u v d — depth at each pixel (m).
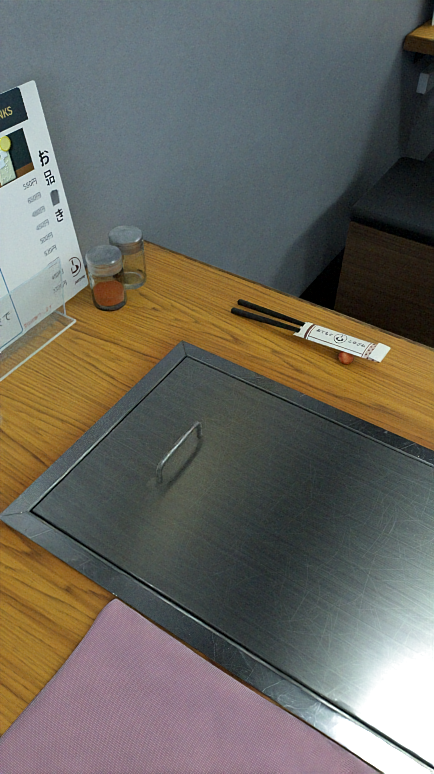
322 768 0.492
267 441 0.744
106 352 0.860
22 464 0.723
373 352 0.820
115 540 0.648
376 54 1.743
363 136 1.922
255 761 0.503
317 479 0.705
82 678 0.548
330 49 1.479
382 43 1.748
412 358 0.856
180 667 0.546
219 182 1.283
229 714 0.521
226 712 0.522
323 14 1.379
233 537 0.652
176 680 0.543
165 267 1.005
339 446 0.739
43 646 0.575
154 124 1.026
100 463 0.719
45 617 0.594
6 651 0.571
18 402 0.792
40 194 0.827
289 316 0.919
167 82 1.012
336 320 0.913
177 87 1.039
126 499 0.684
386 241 1.696
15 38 0.739
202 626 0.586
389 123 2.091
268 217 1.559
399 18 1.784
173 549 0.642
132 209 1.067
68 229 0.891
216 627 0.585
